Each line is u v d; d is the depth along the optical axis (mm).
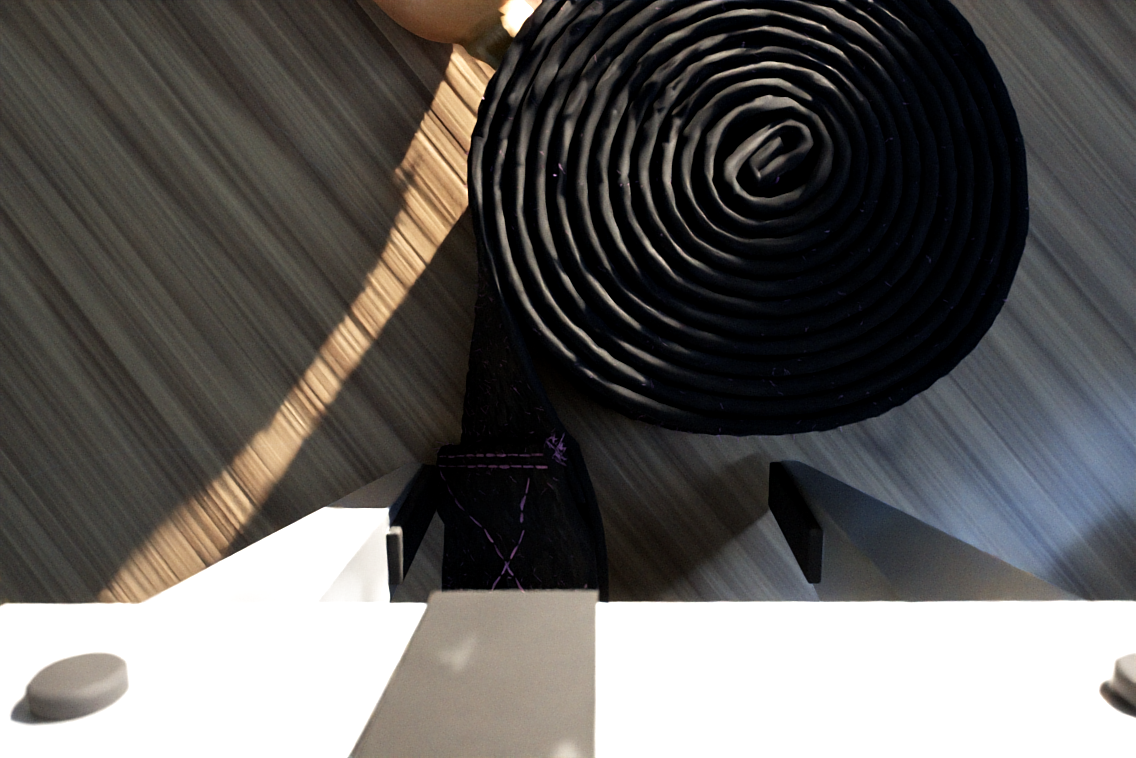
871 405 132
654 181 135
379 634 66
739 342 133
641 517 170
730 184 134
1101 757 51
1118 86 173
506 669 57
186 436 172
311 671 61
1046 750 52
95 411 173
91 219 174
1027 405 170
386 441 172
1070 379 170
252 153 175
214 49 176
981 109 135
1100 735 53
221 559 171
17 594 172
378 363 172
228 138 175
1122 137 172
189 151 175
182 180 175
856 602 117
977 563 110
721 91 135
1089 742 52
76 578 172
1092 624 65
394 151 174
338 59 175
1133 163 172
